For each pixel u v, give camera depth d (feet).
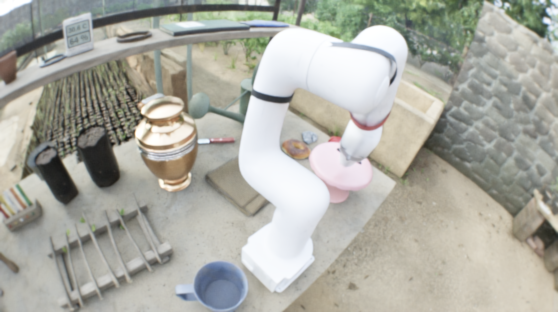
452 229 5.396
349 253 4.608
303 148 2.747
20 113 6.101
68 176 1.550
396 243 4.916
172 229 1.729
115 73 10.195
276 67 0.935
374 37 0.799
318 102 8.218
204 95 2.079
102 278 1.139
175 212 1.863
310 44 0.826
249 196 2.059
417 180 6.942
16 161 4.223
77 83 9.185
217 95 9.192
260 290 1.478
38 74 0.898
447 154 8.043
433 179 7.148
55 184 1.405
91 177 1.772
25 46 0.892
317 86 0.862
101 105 7.785
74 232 1.409
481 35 5.184
